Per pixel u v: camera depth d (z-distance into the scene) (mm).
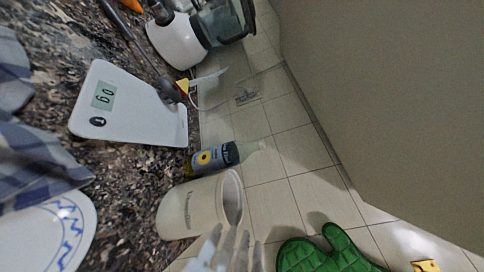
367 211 274
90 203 150
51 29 175
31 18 161
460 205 110
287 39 370
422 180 133
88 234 141
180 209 218
